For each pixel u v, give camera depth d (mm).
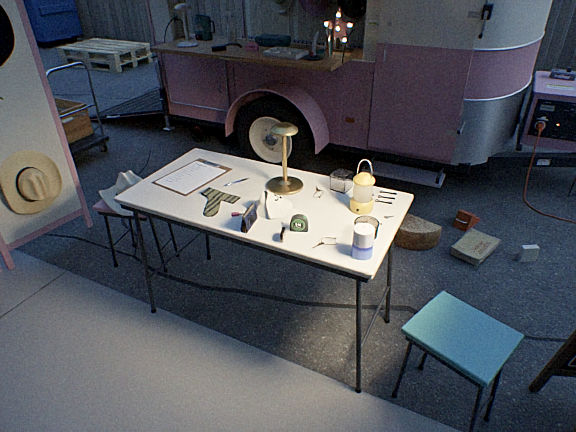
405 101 3024
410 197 1886
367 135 3298
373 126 3223
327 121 3408
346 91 3215
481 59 2717
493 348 1537
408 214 2855
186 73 3781
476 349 1535
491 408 1750
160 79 3902
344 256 1545
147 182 2039
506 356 1508
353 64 3091
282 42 3374
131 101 5114
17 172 2507
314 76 3272
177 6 3227
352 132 3356
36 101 2497
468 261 2649
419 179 3101
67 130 3836
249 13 4849
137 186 2008
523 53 2807
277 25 4768
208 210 1812
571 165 3142
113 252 2614
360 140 3359
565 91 3047
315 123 3264
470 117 2918
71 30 8410
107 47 6862
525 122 3226
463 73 2768
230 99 3728
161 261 2581
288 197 1902
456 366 1490
